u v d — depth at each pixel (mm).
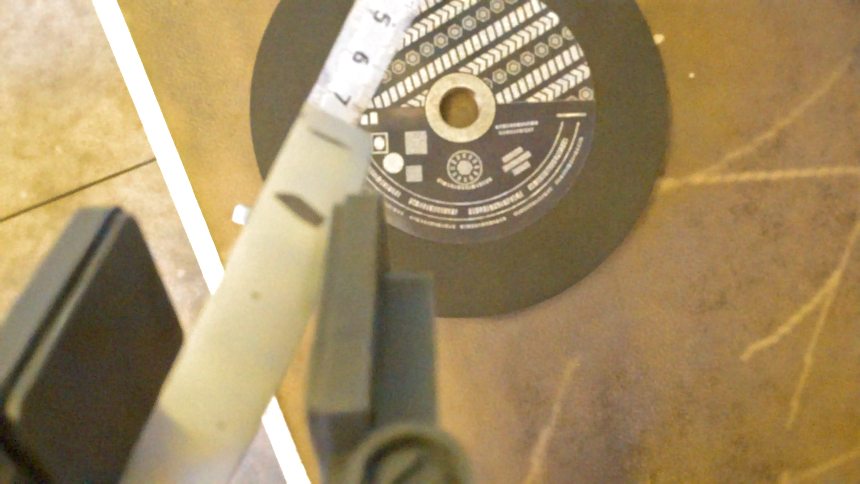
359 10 139
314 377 67
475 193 306
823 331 315
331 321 71
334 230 86
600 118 309
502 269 305
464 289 304
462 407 309
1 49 1217
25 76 1216
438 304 303
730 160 317
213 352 80
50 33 1221
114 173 1217
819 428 313
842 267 317
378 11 140
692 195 316
